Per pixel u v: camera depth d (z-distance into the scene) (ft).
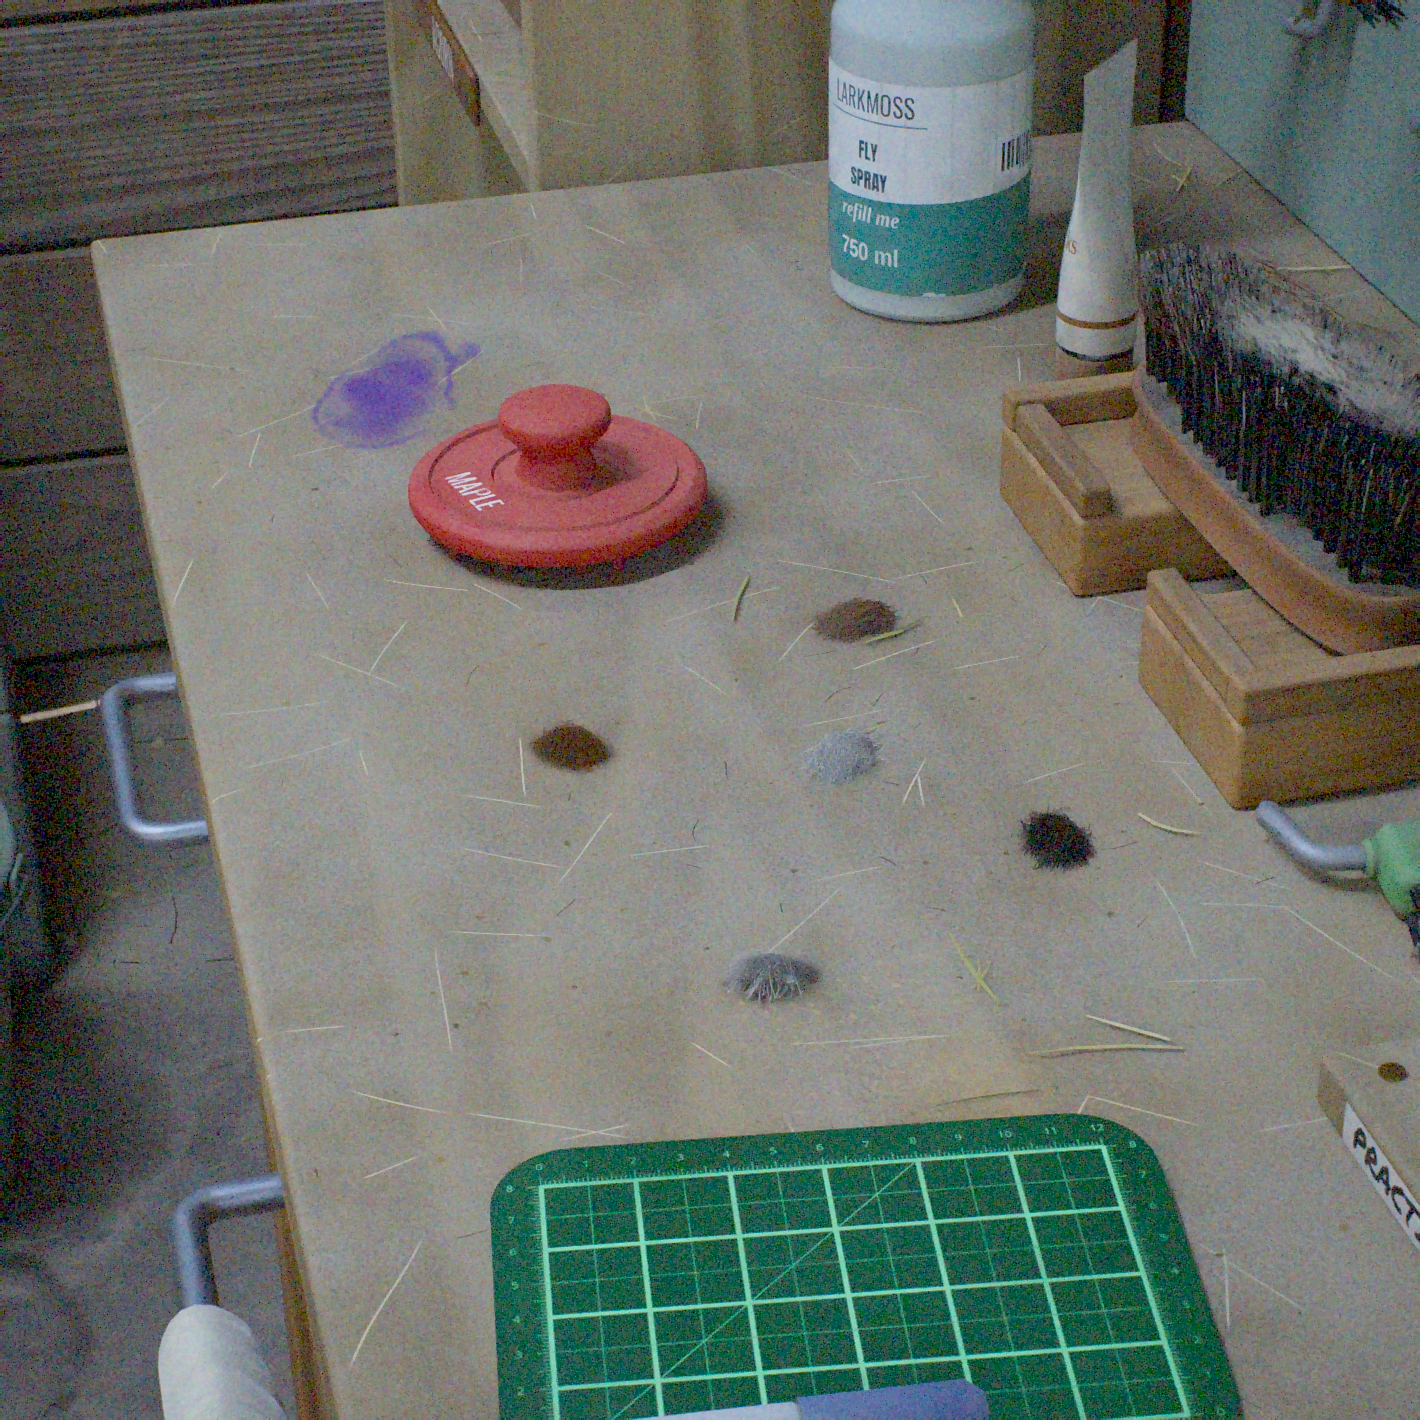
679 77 4.861
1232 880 3.065
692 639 3.496
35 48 8.183
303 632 3.524
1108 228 3.872
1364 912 3.014
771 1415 2.346
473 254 4.470
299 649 3.490
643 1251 2.586
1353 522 3.145
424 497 3.660
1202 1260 2.583
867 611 3.496
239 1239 6.947
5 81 8.208
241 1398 2.819
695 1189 2.654
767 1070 2.814
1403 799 3.187
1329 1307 2.532
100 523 8.946
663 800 3.207
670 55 4.838
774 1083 2.797
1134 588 3.582
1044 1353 2.473
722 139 4.934
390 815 3.191
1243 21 4.613
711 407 4.017
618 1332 2.502
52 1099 7.393
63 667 9.166
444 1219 2.644
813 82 4.923
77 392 8.716
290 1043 2.860
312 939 3.003
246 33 8.306
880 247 4.183
